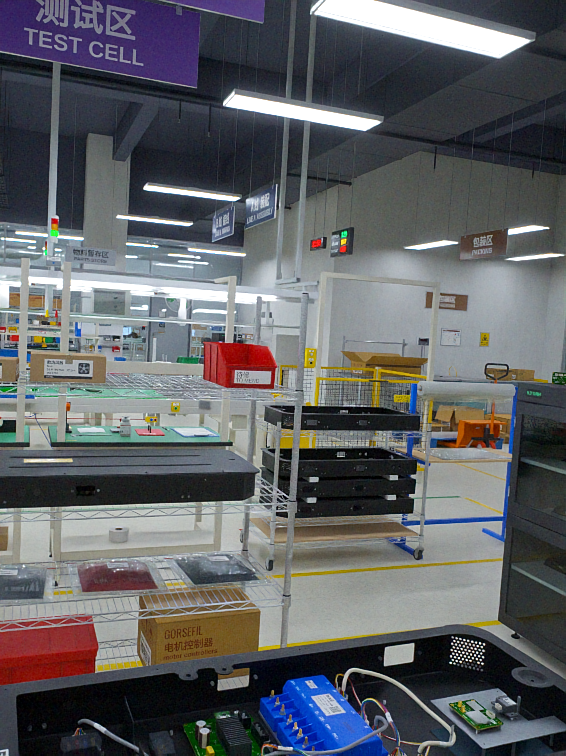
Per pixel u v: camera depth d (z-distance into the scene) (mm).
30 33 2631
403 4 3439
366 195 11823
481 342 12921
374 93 7081
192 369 3900
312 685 1228
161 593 2474
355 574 4205
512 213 12905
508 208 12864
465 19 3569
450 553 4730
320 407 4718
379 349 12186
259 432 6369
